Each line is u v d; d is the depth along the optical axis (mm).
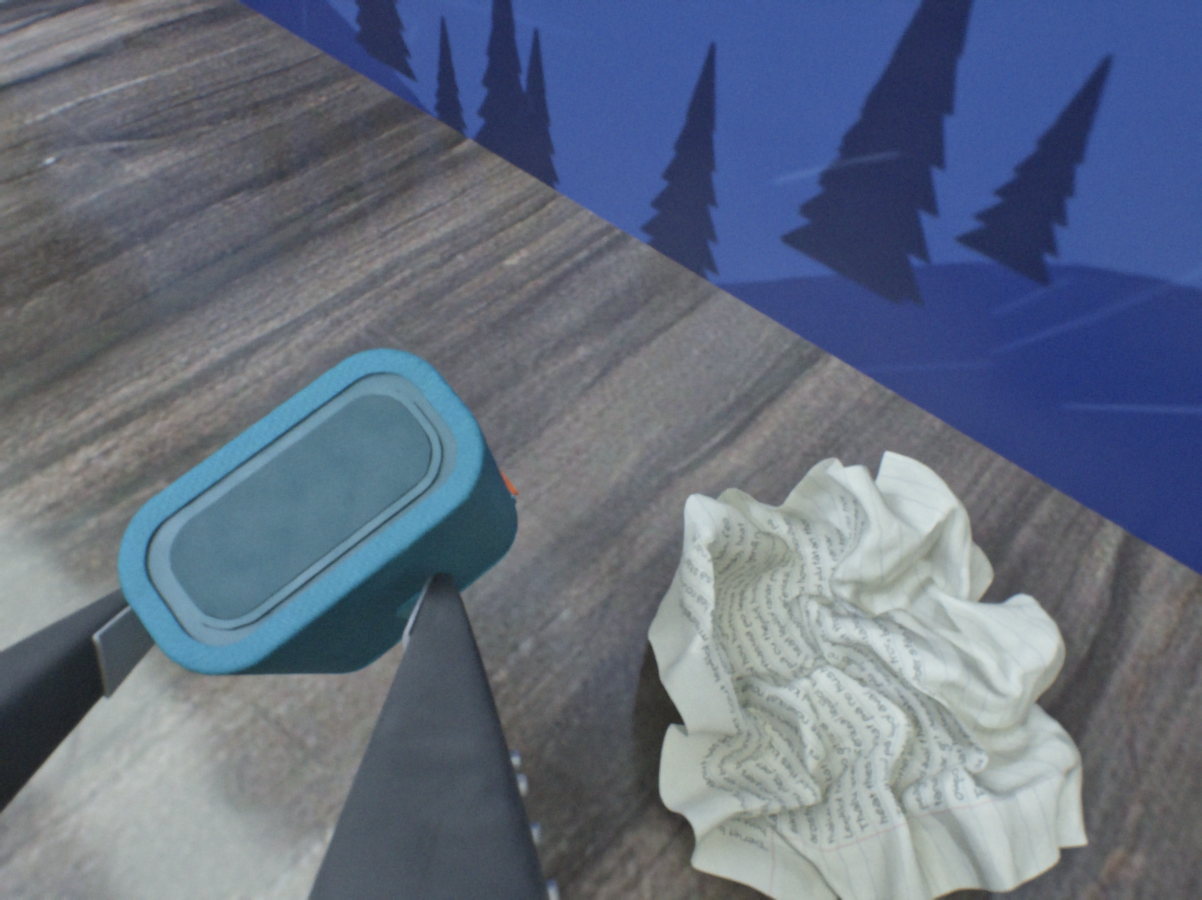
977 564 325
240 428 363
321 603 164
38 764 144
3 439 351
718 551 286
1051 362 341
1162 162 276
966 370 369
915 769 280
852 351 406
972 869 254
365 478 169
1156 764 295
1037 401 354
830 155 357
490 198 480
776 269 410
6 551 319
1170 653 323
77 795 266
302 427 172
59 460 347
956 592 305
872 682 296
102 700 285
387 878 99
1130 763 295
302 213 460
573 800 275
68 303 405
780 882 252
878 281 375
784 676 302
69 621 164
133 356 386
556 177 482
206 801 267
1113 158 285
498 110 485
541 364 399
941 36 301
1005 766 273
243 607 163
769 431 382
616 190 455
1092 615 332
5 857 254
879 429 387
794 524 333
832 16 324
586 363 402
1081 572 344
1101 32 268
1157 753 298
